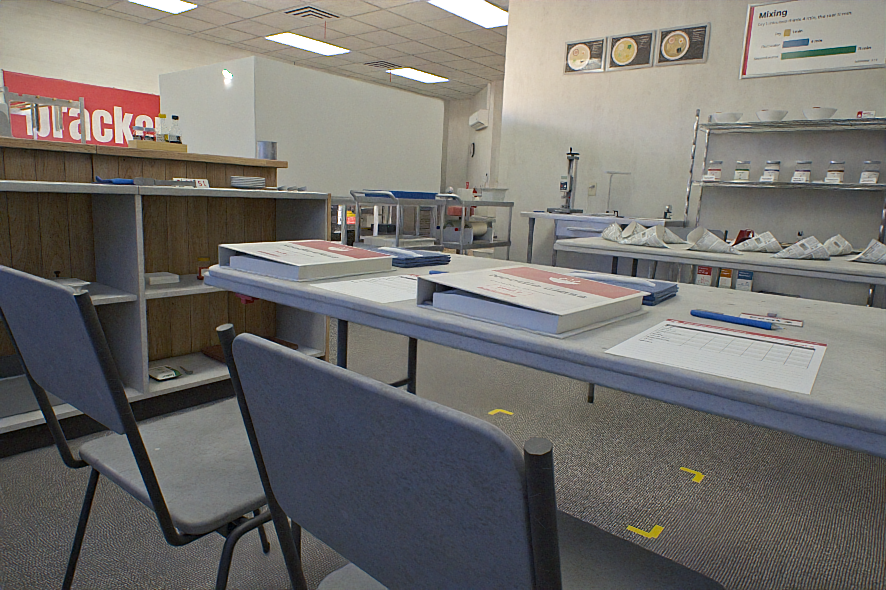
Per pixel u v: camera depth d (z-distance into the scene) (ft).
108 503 5.409
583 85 16.452
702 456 7.011
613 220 14.227
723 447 7.301
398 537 1.451
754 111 13.826
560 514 2.866
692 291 4.051
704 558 4.988
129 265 7.014
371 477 1.434
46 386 2.919
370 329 12.617
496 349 2.640
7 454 6.211
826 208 13.121
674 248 7.880
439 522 1.296
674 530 5.395
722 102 14.242
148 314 8.330
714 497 6.039
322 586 2.270
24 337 2.831
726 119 13.431
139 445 2.420
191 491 2.921
